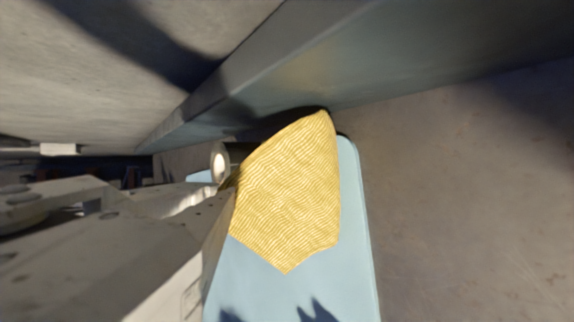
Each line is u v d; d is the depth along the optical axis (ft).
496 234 0.283
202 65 0.456
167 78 0.523
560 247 0.242
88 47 0.372
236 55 0.311
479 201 0.296
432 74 0.269
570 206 0.236
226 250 1.016
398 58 0.221
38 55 0.394
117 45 0.368
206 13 0.293
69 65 0.438
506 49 0.208
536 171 0.254
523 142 0.262
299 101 0.383
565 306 0.240
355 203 0.441
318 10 0.182
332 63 0.229
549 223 0.248
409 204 0.369
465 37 0.184
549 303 0.249
